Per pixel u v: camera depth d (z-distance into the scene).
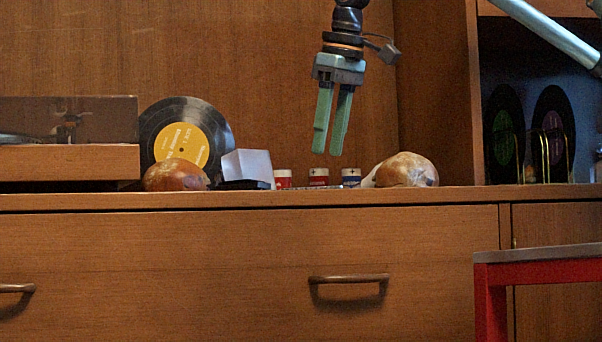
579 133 2.854
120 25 2.734
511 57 2.847
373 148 2.785
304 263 2.278
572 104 2.858
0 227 2.213
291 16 2.786
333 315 2.277
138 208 2.247
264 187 2.315
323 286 2.279
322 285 2.279
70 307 2.217
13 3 2.708
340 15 2.367
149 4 2.747
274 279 2.269
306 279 2.276
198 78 2.747
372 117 2.791
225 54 2.759
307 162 2.762
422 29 2.666
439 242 2.315
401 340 2.290
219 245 2.261
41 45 2.708
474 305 2.314
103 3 2.734
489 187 2.336
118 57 2.728
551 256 1.997
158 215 2.251
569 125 2.502
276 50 2.775
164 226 2.251
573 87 2.862
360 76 2.401
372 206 2.360
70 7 2.724
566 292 2.340
